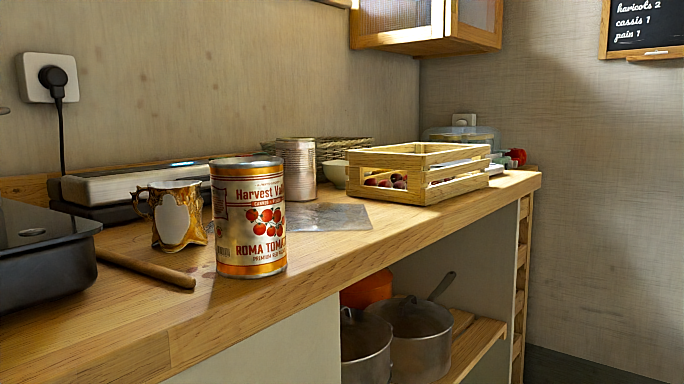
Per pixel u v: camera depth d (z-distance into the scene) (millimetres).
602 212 1473
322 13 1320
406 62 1716
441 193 769
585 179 1490
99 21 840
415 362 918
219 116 1070
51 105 791
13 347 310
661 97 1333
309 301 456
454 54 1657
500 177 1037
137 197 535
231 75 1086
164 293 399
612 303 1495
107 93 864
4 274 332
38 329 335
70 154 823
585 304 1547
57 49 790
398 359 922
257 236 424
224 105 1079
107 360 298
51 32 781
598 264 1504
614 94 1404
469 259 1237
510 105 1603
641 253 1423
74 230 375
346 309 810
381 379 746
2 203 500
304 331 492
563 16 1459
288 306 432
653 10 1305
